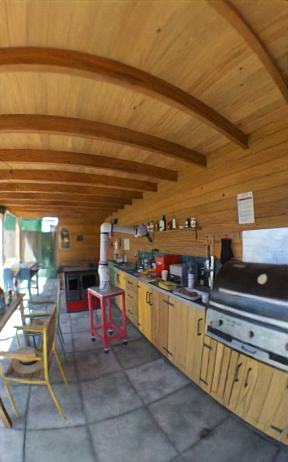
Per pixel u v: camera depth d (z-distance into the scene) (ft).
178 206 9.064
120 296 11.438
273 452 1.451
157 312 6.851
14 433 1.864
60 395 3.912
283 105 3.179
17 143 4.852
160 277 8.501
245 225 5.417
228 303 3.834
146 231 9.312
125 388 4.762
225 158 6.123
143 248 12.962
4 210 12.558
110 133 4.945
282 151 3.920
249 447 1.917
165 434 2.933
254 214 5.069
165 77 3.195
